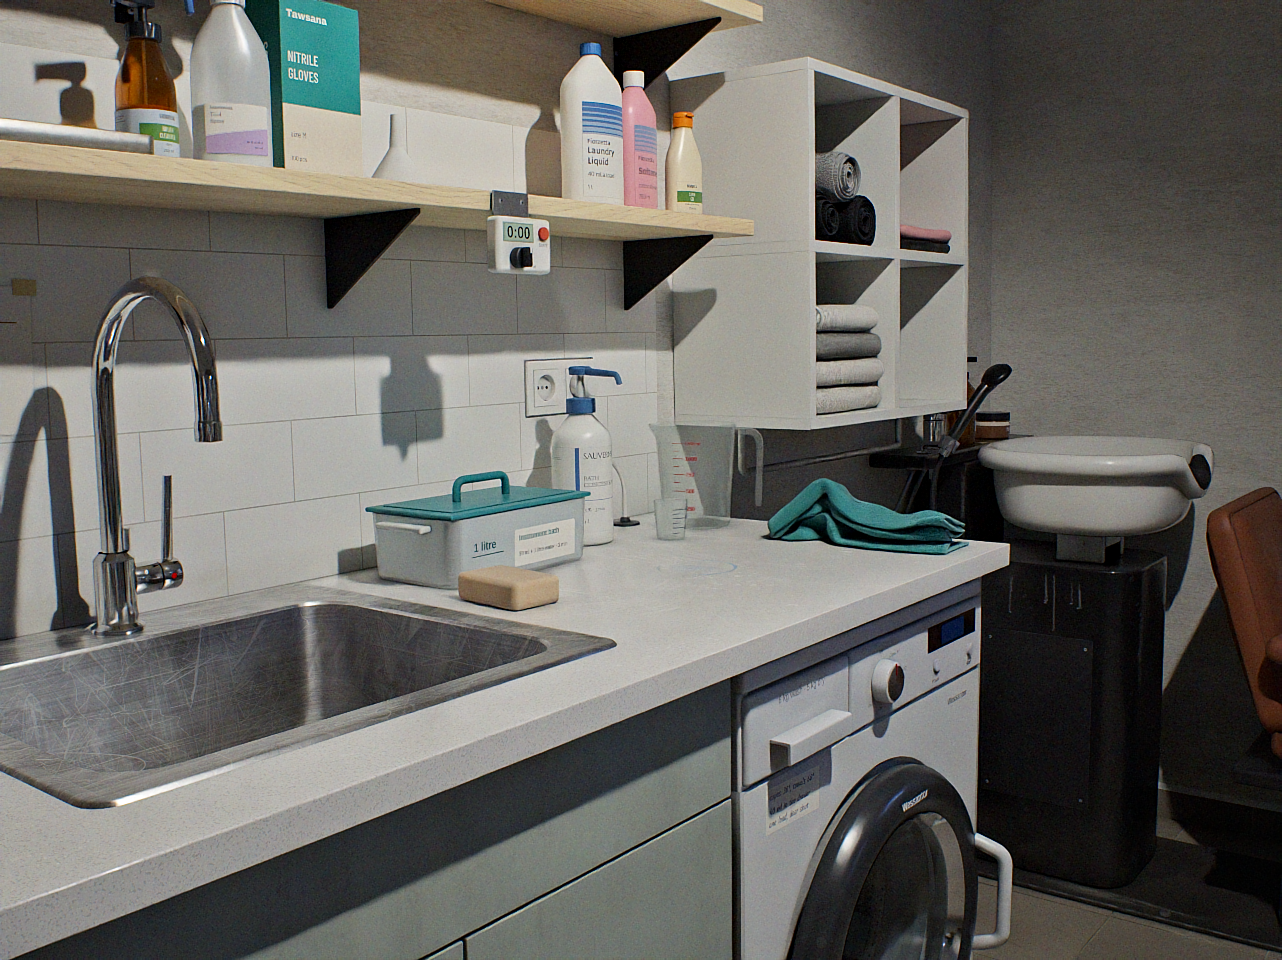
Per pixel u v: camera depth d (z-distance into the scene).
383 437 1.609
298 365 1.499
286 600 1.399
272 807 0.780
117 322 1.202
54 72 1.240
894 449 2.476
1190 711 2.934
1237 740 2.872
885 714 1.495
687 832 1.199
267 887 0.818
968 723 1.705
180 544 1.386
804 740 1.291
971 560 1.602
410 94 1.621
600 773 1.089
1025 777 2.660
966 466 2.726
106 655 1.201
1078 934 2.411
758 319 1.988
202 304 1.391
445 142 1.664
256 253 1.443
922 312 2.433
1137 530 2.461
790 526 1.766
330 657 1.393
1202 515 2.876
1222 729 2.891
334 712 1.394
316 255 1.510
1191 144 2.811
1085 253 2.989
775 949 1.328
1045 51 3.000
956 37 2.915
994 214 3.123
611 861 1.111
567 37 1.852
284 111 1.343
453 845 0.952
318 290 1.516
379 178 1.449
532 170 1.800
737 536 1.807
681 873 1.195
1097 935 2.405
